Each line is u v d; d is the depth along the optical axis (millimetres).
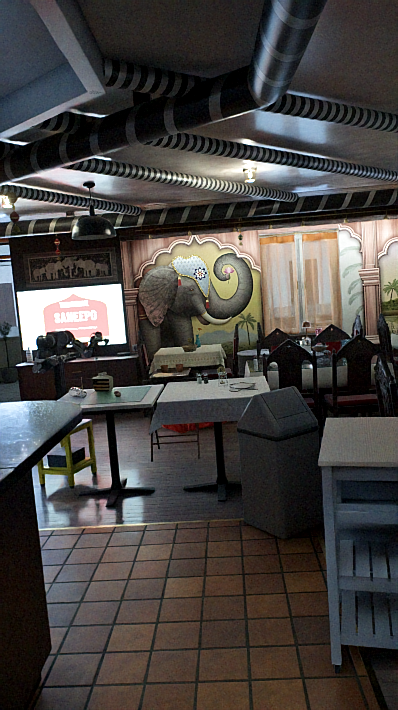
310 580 2901
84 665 2371
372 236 7194
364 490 2338
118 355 7345
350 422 2588
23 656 2038
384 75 2398
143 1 1631
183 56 2041
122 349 7526
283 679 2200
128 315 7469
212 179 4318
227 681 2213
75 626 2659
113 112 2613
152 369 6605
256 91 1953
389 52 2150
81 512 4043
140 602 2819
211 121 2194
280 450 3295
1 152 2876
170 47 1956
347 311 7321
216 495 4171
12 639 1954
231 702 2098
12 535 2015
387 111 2939
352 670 2218
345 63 2228
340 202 5362
